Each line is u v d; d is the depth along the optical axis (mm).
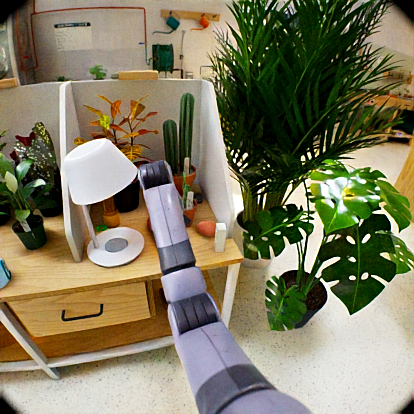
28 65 2389
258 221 1009
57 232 867
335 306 1379
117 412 891
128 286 740
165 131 912
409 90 4327
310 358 1123
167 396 963
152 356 1102
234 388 220
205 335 335
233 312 1326
